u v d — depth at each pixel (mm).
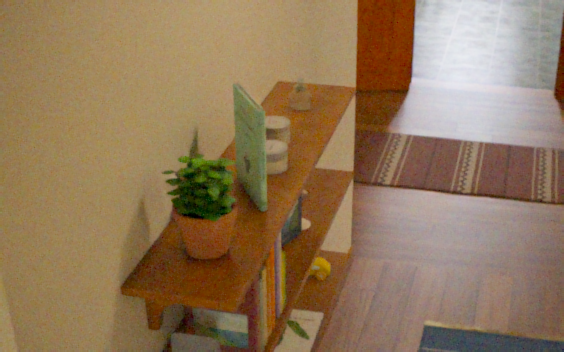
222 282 1699
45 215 1380
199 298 1654
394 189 4905
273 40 2523
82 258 1524
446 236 4459
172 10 1776
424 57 6767
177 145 1900
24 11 1242
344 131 3746
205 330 1901
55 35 1338
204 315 1882
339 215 3871
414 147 5359
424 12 7799
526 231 4486
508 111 5840
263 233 1857
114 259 1655
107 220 1605
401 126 5643
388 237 4461
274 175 2086
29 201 1327
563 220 4575
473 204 4743
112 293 1663
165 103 1805
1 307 1302
